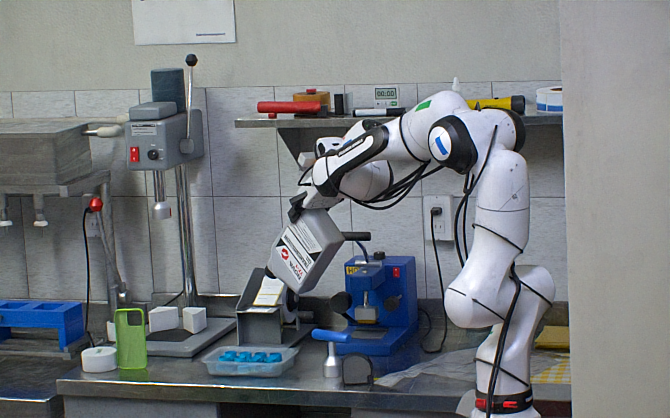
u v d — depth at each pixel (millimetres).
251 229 4533
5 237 4782
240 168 4510
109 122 4549
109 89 4591
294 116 4245
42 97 4662
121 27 4546
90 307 4708
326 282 4492
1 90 4698
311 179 3817
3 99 4702
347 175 3591
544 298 3391
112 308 4572
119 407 4093
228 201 4540
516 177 3286
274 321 4289
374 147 3503
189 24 4476
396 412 3862
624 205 2287
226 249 4568
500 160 3287
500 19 4210
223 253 4573
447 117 3317
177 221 4599
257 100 4459
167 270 4637
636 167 2272
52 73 4638
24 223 4754
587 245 2313
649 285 2296
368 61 4341
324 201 3851
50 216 4723
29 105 4679
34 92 4667
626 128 2266
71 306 4503
